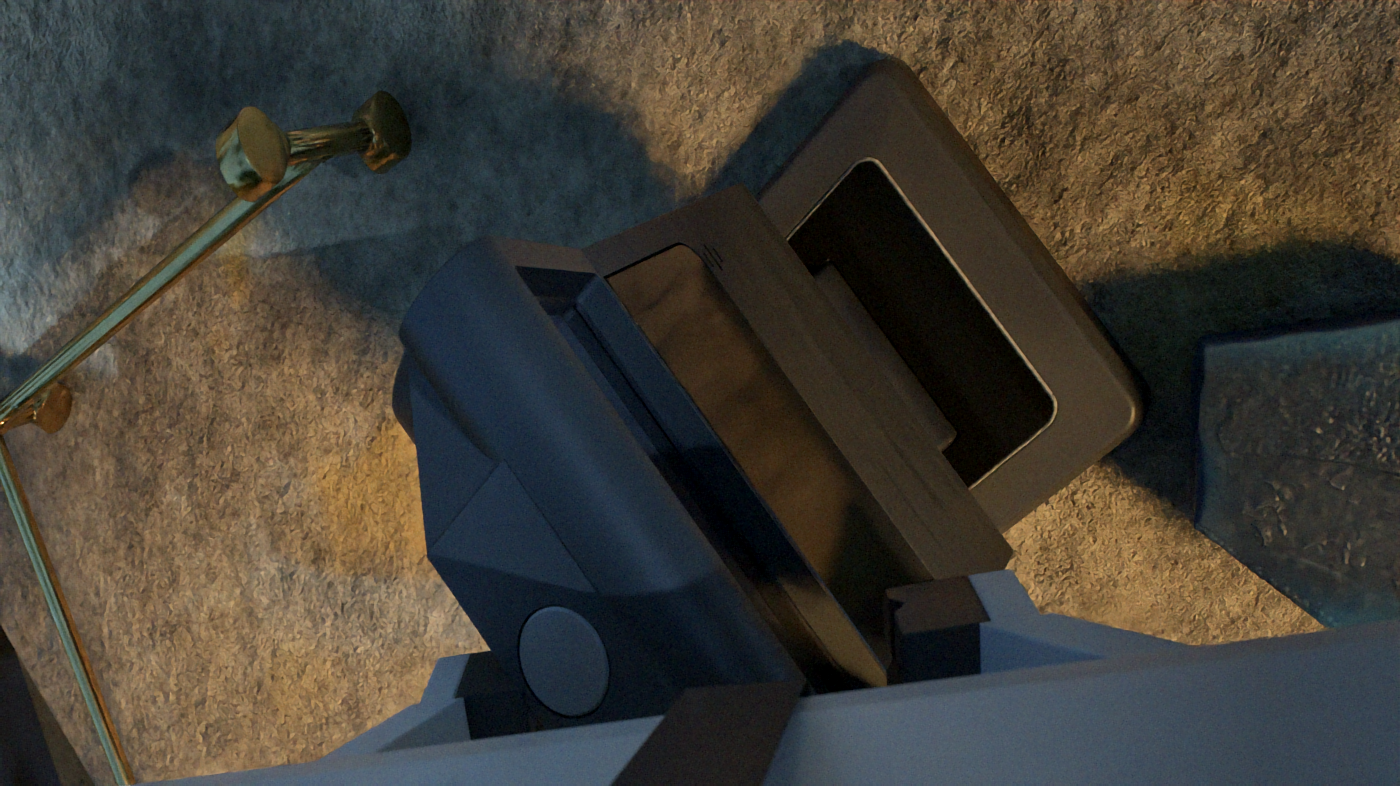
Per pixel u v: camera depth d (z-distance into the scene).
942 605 0.144
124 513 0.416
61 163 0.381
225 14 0.327
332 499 0.361
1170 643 0.120
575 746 0.117
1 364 0.429
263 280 0.349
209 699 0.422
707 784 0.089
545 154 0.288
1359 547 0.207
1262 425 0.209
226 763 0.428
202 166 0.349
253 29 0.324
